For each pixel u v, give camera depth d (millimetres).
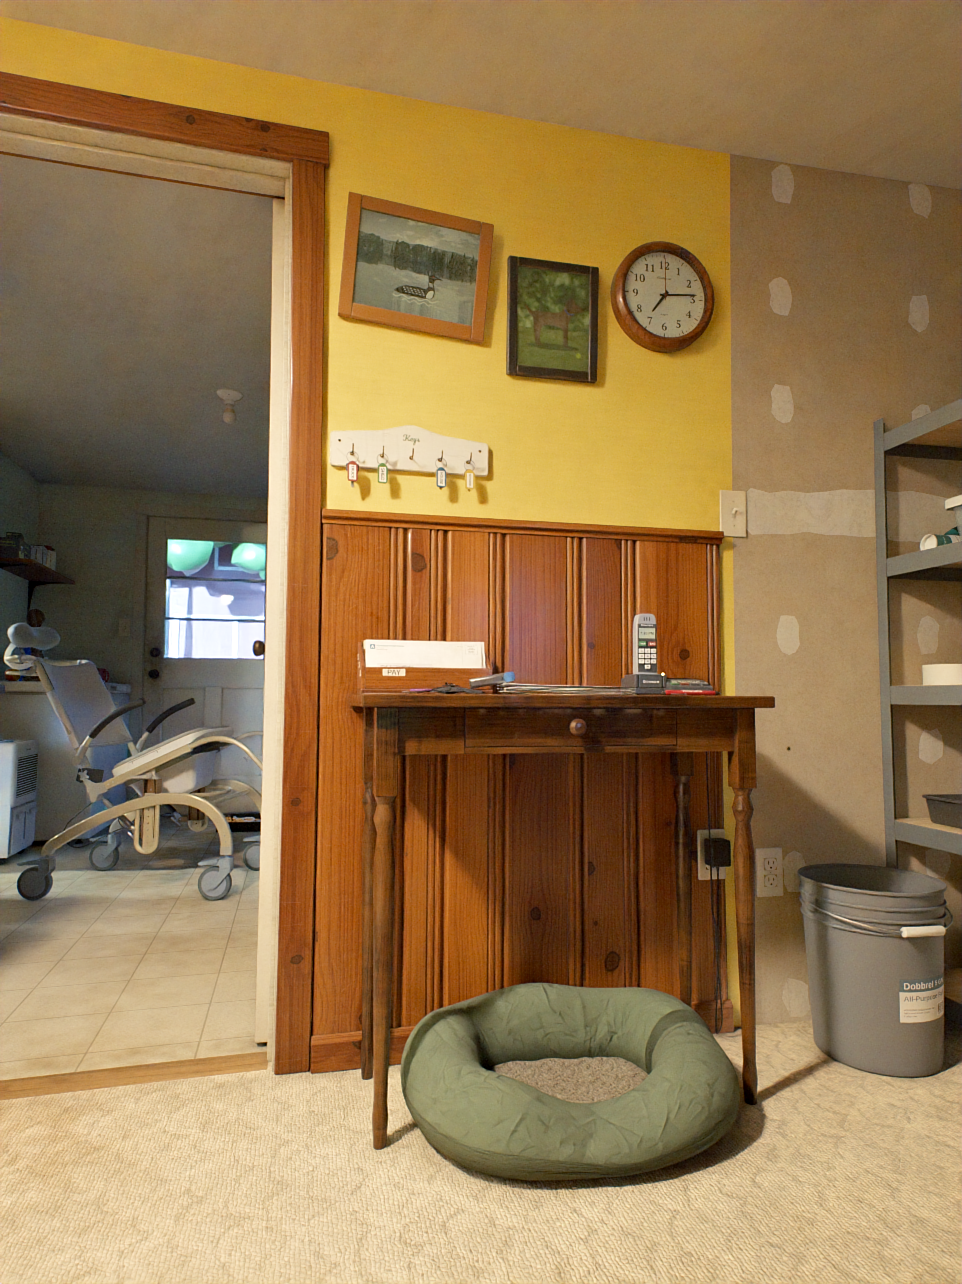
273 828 1806
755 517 1998
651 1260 1120
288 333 1764
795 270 2069
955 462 2145
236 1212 1219
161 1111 1511
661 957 1853
